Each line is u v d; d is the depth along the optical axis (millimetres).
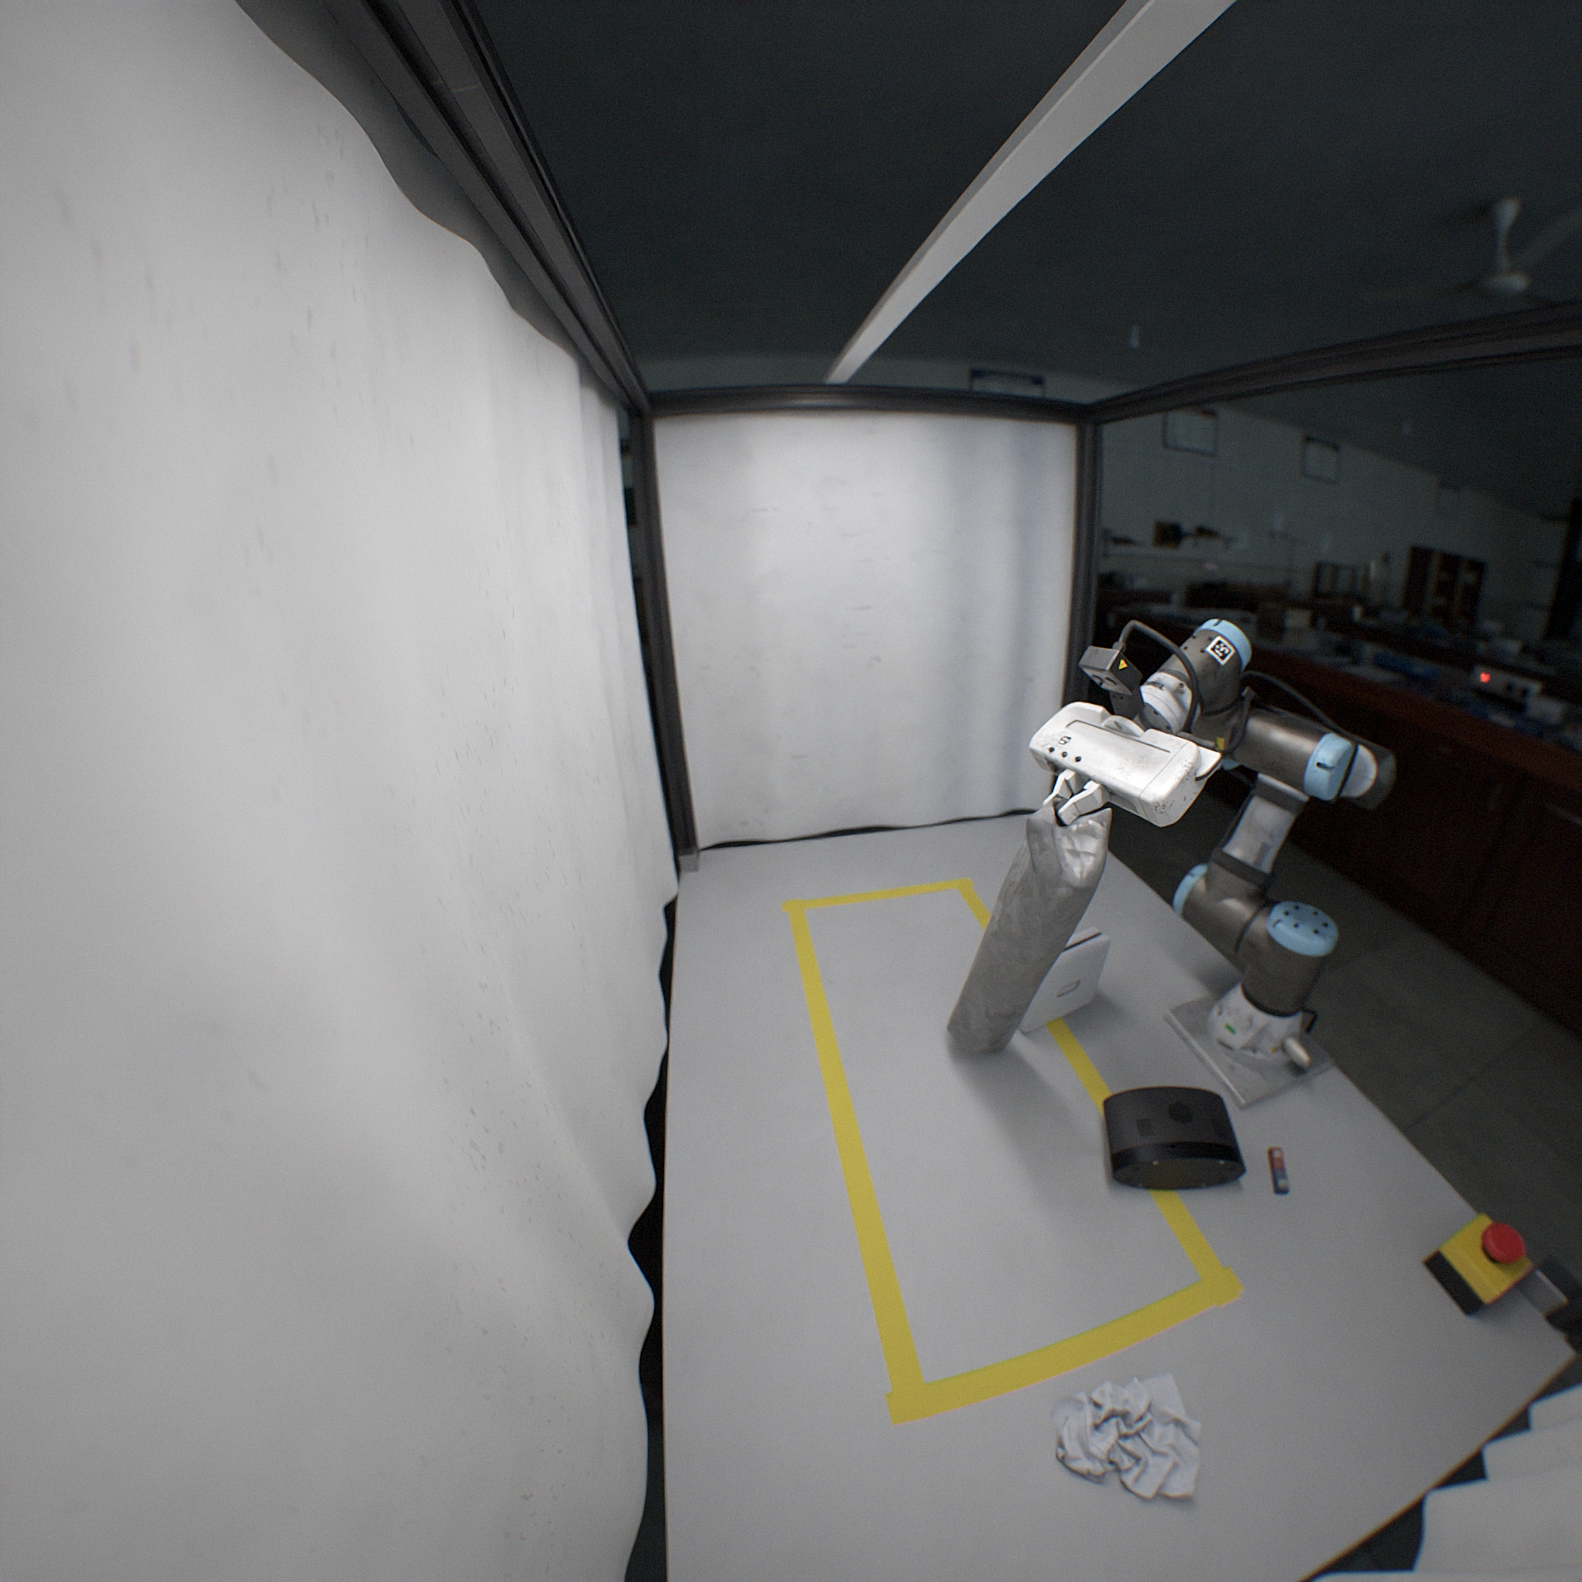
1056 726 596
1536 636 6810
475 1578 117
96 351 67
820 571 1081
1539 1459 142
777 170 1736
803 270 2747
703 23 932
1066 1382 342
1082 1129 591
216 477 120
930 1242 490
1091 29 875
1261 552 5698
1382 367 395
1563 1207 648
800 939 970
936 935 958
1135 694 496
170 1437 58
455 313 267
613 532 831
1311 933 547
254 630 145
